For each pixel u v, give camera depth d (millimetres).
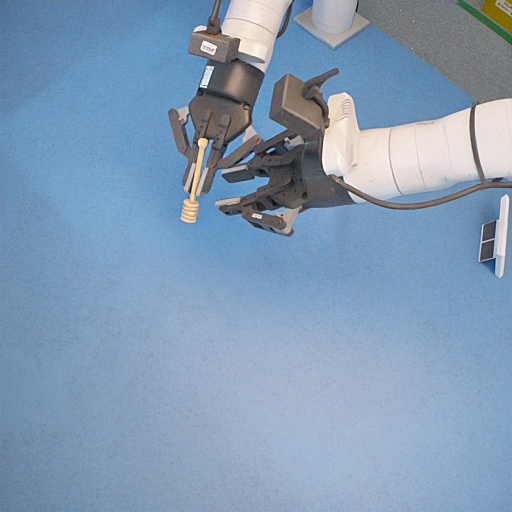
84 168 930
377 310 829
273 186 555
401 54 1040
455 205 903
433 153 450
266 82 1006
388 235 880
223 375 789
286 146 588
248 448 748
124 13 1087
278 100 434
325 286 845
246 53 549
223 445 749
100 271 854
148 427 758
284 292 841
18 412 763
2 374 785
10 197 908
